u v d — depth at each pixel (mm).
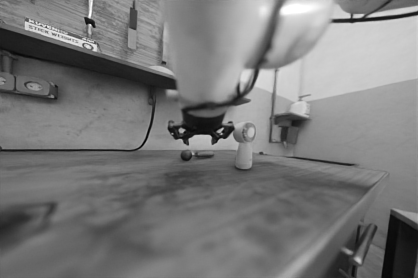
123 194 144
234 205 131
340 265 283
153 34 580
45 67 453
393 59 895
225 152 708
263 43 99
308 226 103
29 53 402
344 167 394
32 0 376
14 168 225
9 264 63
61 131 485
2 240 76
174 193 153
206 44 87
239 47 93
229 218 109
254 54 106
